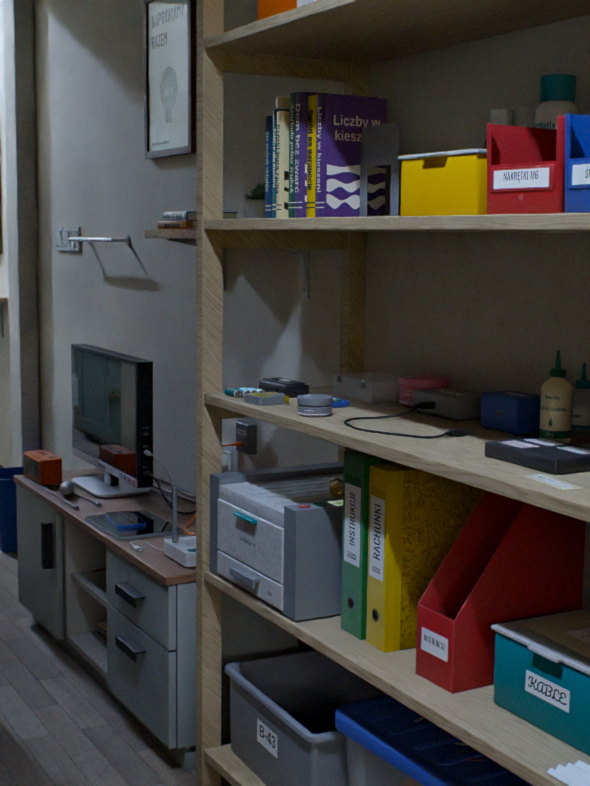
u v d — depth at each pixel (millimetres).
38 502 3375
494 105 2099
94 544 3276
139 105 3591
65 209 4271
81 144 4079
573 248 1940
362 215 2150
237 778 2326
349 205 2152
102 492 3292
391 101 2384
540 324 2022
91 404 3442
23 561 3549
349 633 2031
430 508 1941
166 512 3115
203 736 2454
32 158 4534
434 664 1802
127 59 3658
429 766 1821
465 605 1758
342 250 2500
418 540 1938
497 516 1887
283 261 2835
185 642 2573
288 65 2367
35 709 2954
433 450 1751
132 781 2572
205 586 2414
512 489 1522
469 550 1868
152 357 3607
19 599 3612
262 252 2929
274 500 2199
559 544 1835
